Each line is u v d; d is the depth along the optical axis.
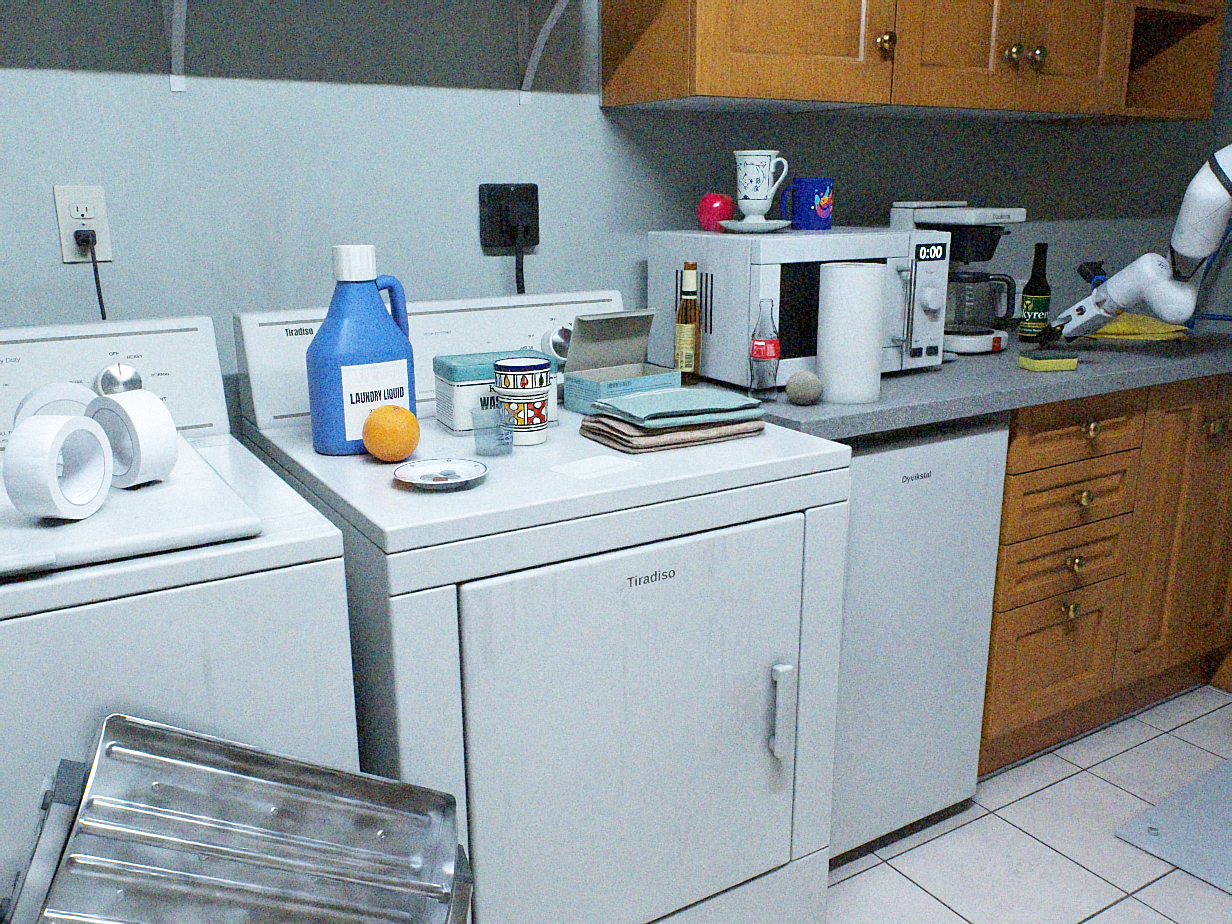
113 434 1.233
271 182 1.753
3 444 1.426
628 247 2.143
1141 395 2.198
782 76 1.860
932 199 2.566
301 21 1.724
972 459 1.935
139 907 1.001
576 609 1.281
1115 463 2.201
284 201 1.771
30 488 1.038
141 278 1.681
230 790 1.081
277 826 1.097
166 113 1.649
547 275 2.060
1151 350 2.334
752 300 1.820
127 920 0.991
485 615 1.215
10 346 1.439
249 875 1.066
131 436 1.167
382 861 1.144
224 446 1.496
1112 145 2.882
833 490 1.474
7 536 1.038
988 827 2.137
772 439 1.517
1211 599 2.538
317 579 1.123
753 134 2.246
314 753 1.165
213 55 1.667
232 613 1.083
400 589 1.155
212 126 1.688
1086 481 2.174
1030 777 2.316
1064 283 2.901
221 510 1.118
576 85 2.006
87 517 1.097
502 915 1.322
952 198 2.601
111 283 1.660
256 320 1.606
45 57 1.550
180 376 1.546
